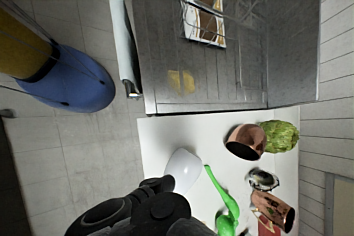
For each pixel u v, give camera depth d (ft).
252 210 1.030
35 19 2.146
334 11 0.798
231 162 0.938
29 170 2.185
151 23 0.671
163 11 0.702
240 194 1.014
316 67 0.882
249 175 1.070
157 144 0.630
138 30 0.616
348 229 0.842
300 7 0.930
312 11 0.867
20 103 2.099
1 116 2.002
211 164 0.831
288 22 1.019
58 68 1.929
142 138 0.590
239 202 1.012
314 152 0.990
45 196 2.302
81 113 2.520
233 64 1.027
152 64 0.683
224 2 0.934
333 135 0.871
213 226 0.866
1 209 2.043
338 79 0.816
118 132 2.880
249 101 1.166
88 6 2.505
